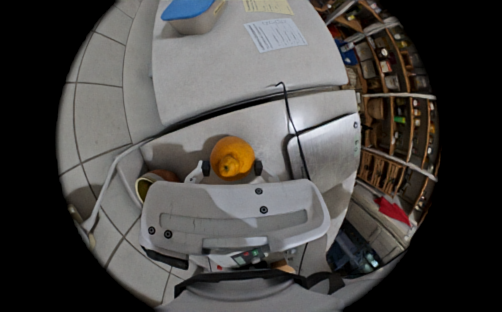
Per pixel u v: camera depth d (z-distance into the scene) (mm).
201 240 64
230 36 199
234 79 225
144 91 240
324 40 207
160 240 53
